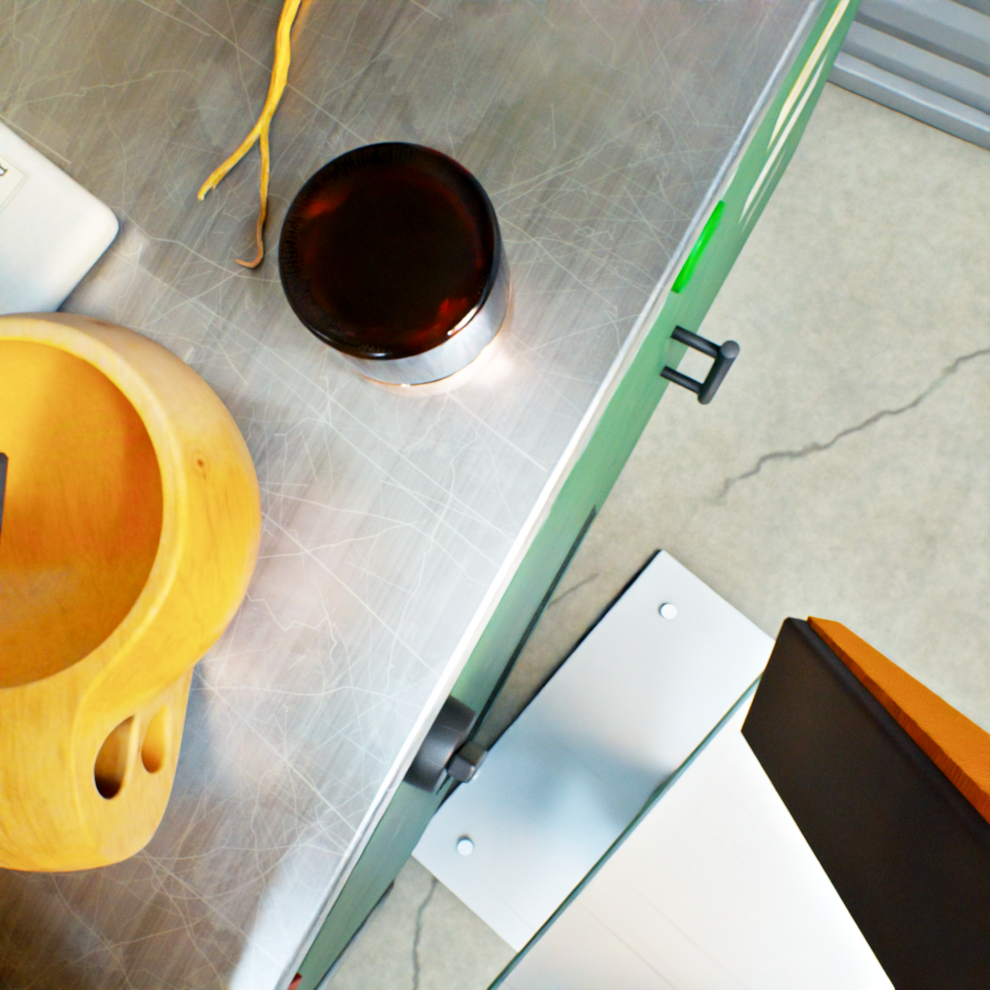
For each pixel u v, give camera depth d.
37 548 0.285
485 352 0.275
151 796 0.258
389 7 0.305
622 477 1.081
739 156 0.296
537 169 0.294
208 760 0.291
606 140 0.292
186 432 0.224
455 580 0.286
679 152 0.289
